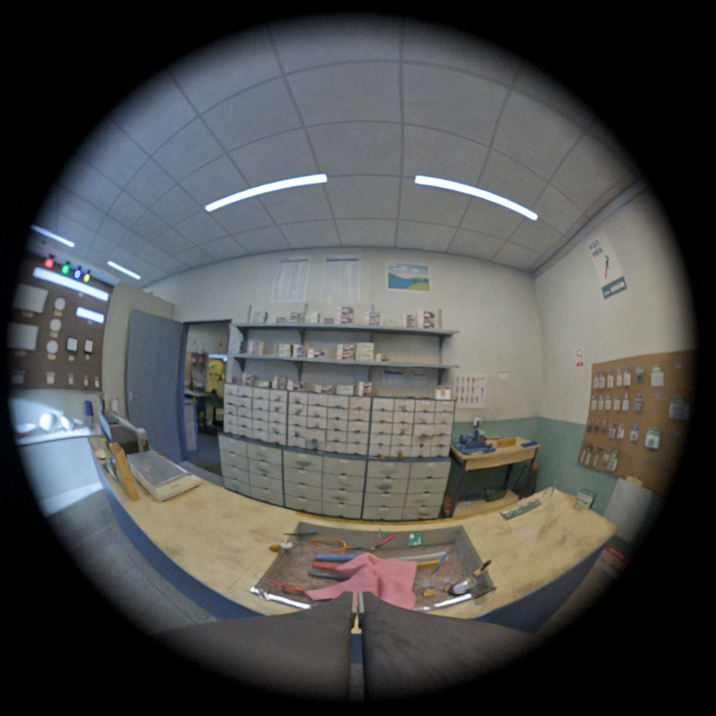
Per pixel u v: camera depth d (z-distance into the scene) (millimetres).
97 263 996
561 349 1669
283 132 759
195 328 6799
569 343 1501
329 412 2091
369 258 2419
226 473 2026
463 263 2304
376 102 471
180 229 1656
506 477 1983
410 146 914
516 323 2175
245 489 1989
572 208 577
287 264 2517
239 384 2242
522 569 166
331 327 2276
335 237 2266
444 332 2115
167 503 478
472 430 2135
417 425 1964
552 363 1858
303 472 1947
